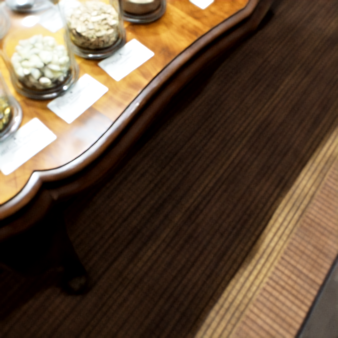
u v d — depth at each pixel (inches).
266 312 43.10
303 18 69.71
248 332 41.86
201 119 55.94
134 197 48.69
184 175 50.98
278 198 50.55
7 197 15.97
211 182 50.83
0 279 42.23
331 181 52.66
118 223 46.75
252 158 53.35
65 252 27.82
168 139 53.64
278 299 43.95
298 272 45.77
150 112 19.90
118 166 50.73
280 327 42.43
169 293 43.15
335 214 50.15
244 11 23.61
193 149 53.19
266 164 53.06
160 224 47.19
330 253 47.36
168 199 48.99
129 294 42.70
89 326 40.68
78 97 18.88
